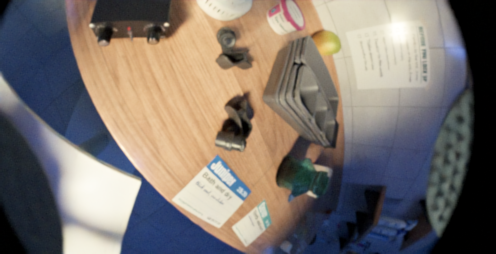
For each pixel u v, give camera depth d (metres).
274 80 0.238
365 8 0.206
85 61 0.102
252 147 0.244
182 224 1.019
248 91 0.236
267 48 0.265
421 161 0.172
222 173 0.208
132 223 0.768
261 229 0.275
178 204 0.168
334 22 0.314
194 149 0.184
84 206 0.115
